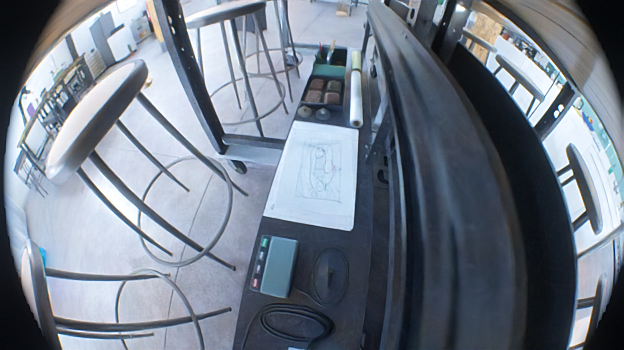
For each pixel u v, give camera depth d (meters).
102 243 0.651
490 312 0.076
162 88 1.465
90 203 0.764
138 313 0.518
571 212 0.641
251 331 0.412
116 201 0.810
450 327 0.110
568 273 0.056
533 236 0.134
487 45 0.652
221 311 0.566
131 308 0.518
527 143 0.160
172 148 1.040
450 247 0.152
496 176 0.097
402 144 0.318
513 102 0.182
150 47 2.679
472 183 0.136
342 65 1.126
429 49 0.216
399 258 0.540
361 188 0.662
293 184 0.647
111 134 1.133
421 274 0.191
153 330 0.496
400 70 0.361
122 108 0.192
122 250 0.667
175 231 0.415
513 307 0.052
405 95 0.315
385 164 0.826
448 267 0.146
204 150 1.035
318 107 0.863
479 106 0.275
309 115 0.828
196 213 0.838
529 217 0.148
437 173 0.201
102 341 0.307
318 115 0.817
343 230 0.583
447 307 0.126
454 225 0.144
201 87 0.570
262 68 1.553
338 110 0.860
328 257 0.539
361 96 0.885
